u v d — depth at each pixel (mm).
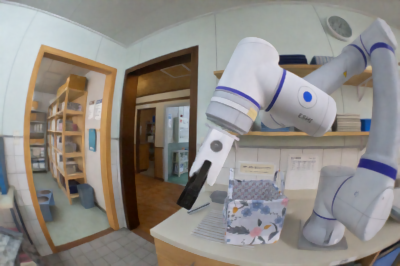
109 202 1421
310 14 708
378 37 149
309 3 682
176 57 1249
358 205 180
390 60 128
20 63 505
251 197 655
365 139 550
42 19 553
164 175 3713
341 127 512
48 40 709
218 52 1062
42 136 2815
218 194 935
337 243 252
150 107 4038
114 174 1525
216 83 1062
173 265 473
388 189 114
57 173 2087
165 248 492
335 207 272
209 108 276
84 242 987
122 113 1534
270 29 875
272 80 234
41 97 2724
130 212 1528
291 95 227
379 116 191
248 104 247
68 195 1660
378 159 168
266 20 885
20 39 419
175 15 1127
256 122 925
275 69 238
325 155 702
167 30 1322
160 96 3891
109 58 1415
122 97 1554
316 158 728
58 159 2043
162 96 3859
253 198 653
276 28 853
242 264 342
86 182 2024
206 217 658
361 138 564
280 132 629
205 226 576
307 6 708
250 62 244
